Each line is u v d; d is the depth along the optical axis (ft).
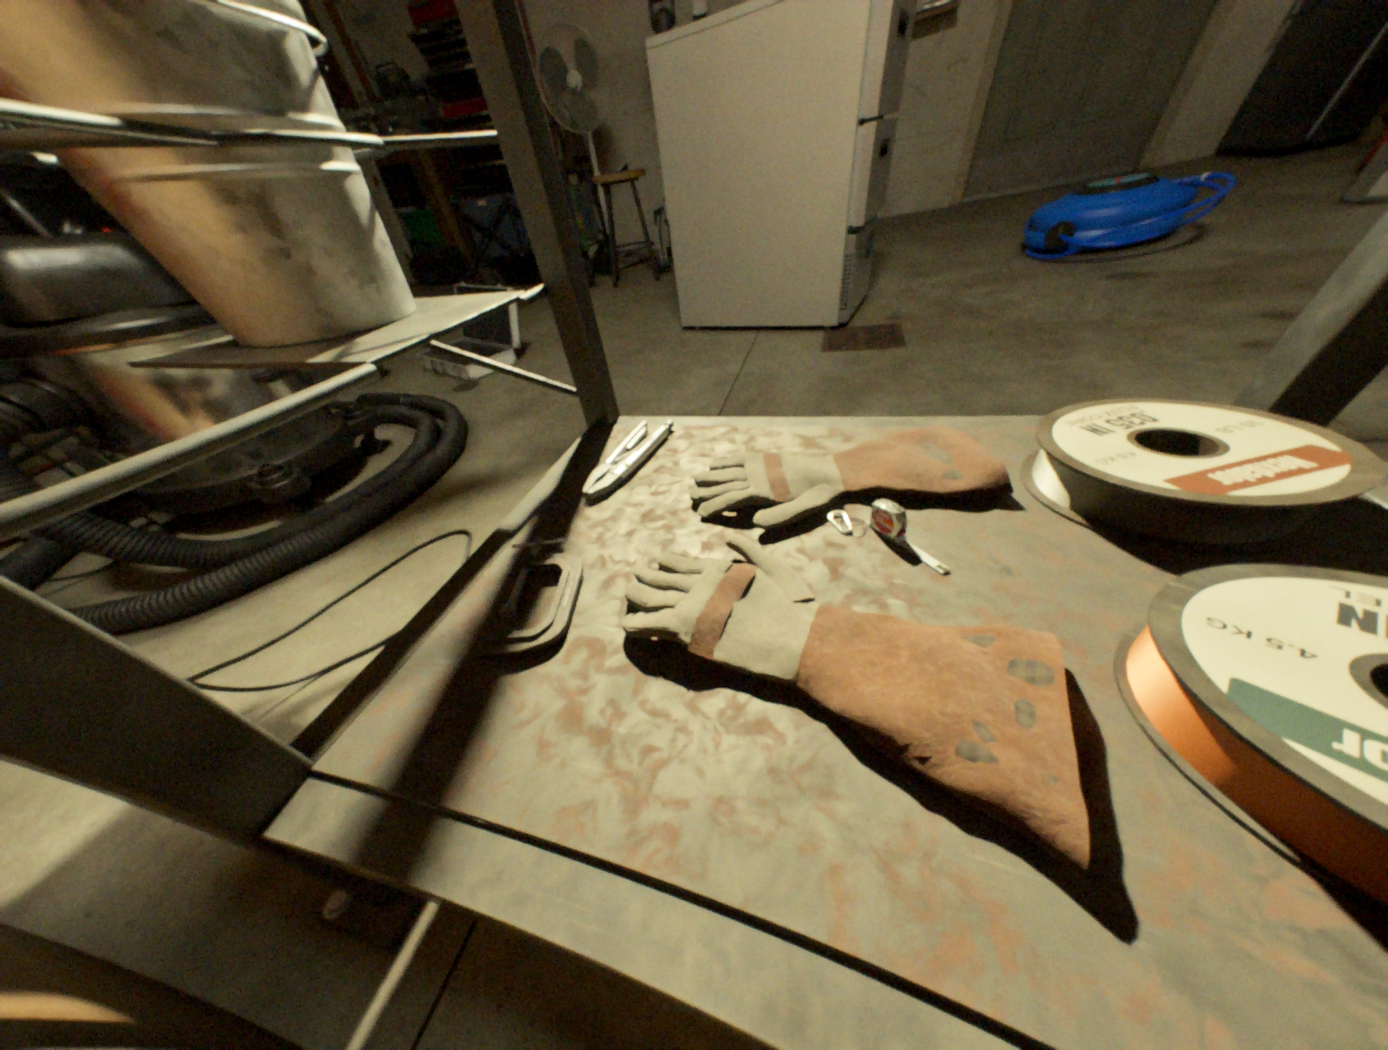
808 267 5.103
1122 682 1.089
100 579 3.267
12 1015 0.972
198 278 1.568
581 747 1.138
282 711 2.176
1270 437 1.452
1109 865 0.862
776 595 1.353
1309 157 7.925
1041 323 4.601
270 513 3.699
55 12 1.216
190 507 3.285
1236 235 5.670
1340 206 5.768
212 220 1.462
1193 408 1.624
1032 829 0.868
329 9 12.427
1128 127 9.797
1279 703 0.877
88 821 1.936
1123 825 0.902
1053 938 0.801
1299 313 3.894
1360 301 1.554
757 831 0.951
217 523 3.679
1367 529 1.375
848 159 4.423
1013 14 9.327
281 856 1.182
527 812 1.042
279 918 1.559
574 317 2.264
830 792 0.987
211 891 1.658
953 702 1.014
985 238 7.892
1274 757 0.816
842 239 4.806
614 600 1.514
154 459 1.014
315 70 1.590
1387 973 0.771
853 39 3.994
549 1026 1.268
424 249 14.153
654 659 1.308
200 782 1.019
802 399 4.048
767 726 1.113
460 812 1.067
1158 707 1.001
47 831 1.938
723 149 4.837
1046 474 1.615
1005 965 0.782
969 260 6.948
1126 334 4.102
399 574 2.853
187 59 1.314
